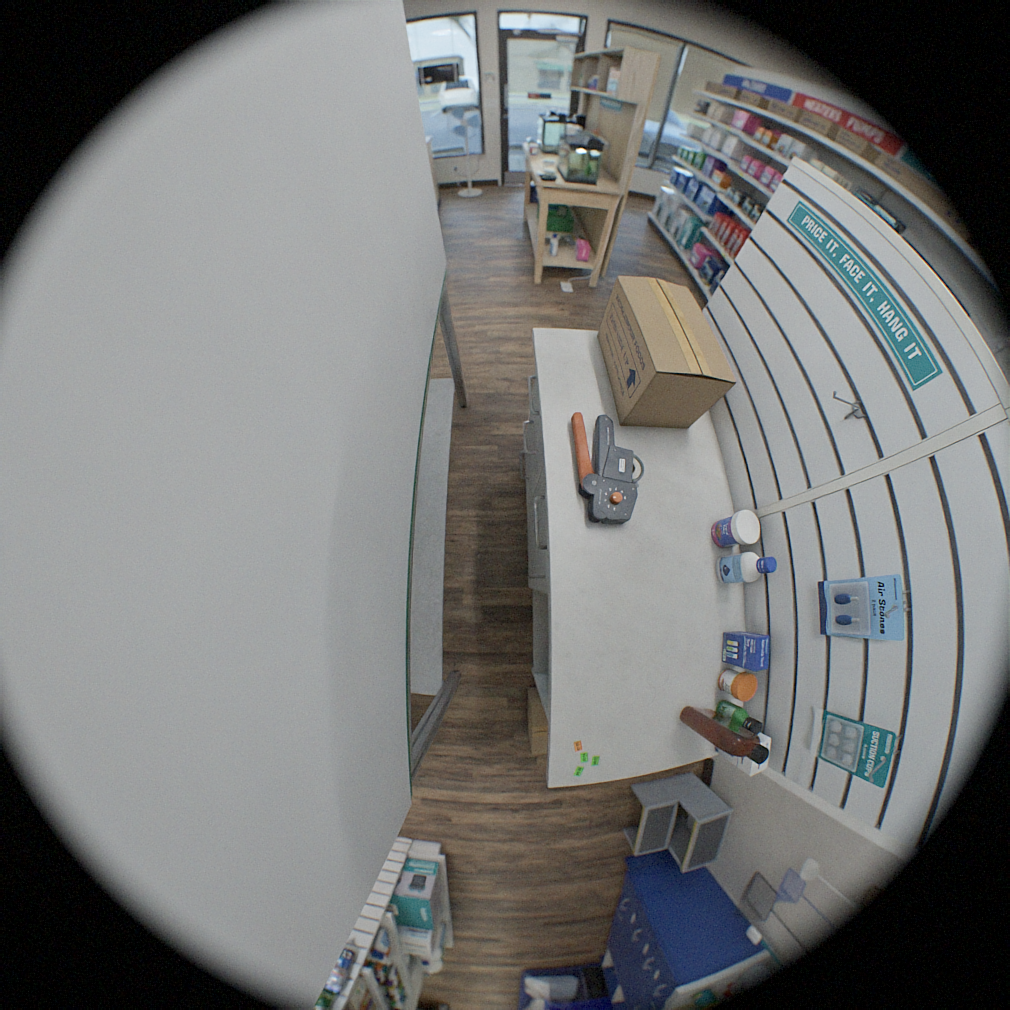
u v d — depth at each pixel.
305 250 0.196
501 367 1.781
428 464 1.359
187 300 0.100
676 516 0.587
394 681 0.455
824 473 0.325
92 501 0.064
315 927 0.089
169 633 0.102
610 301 0.599
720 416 0.611
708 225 1.855
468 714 1.257
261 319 0.169
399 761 0.419
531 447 1.156
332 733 0.249
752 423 0.501
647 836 0.825
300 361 0.230
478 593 1.423
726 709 0.432
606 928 0.710
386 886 0.660
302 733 0.202
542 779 1.138
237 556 0.167
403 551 0.551
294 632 0.224
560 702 0.497
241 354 0.157
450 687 1.079
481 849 1.006
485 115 1.798
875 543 0.224
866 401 0.226
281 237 0.161
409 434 0.585
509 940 0.719
